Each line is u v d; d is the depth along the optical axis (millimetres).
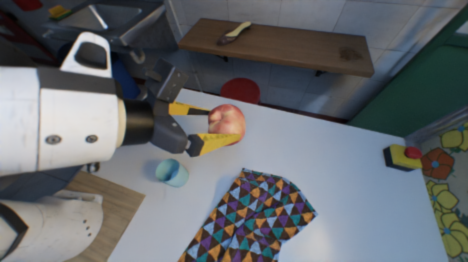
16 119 103
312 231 442
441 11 671
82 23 961
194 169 548
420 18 707
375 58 897
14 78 109
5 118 100
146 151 590
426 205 470
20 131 104
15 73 112
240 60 1164
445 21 693
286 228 444
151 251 427
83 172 541
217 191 506
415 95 820
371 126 1096
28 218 317
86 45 149
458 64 656
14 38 1636
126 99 177
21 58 174
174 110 282
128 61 1540
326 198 487
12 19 1502
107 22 1061
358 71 675
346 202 480
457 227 401
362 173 526
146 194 507
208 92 1593
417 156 473
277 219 455
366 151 568
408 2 676
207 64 1286
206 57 1229
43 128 111
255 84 1134
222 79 1382
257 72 1212
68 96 123
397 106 906
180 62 1353
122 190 506
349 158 555
